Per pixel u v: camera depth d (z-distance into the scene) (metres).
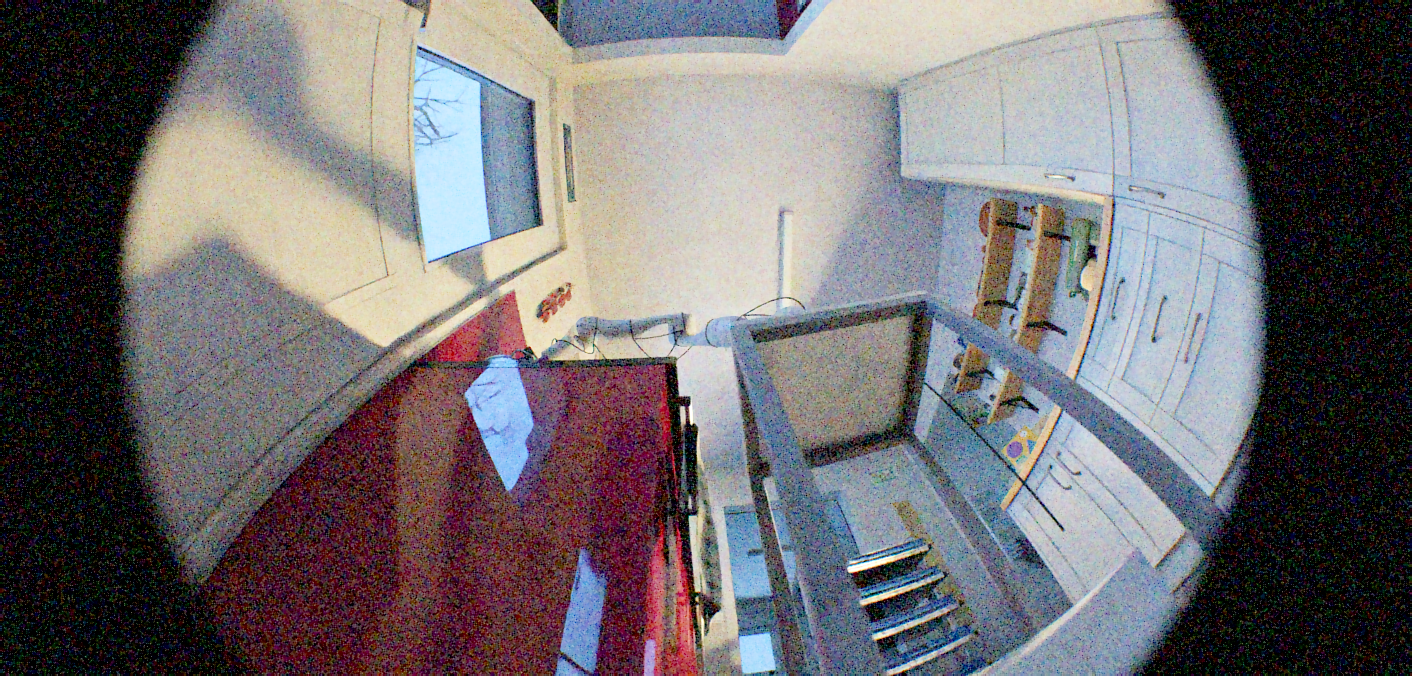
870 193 2.026
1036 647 0.068
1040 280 1.135
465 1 0.590
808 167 1.971
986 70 0.868
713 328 0.996
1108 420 0.150
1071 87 0.490
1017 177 0.897
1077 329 0.999
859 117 1.841
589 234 2.095
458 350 0.816
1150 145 0.261
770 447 0.270
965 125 1.125
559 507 0.312
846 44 1.177
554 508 0.310
